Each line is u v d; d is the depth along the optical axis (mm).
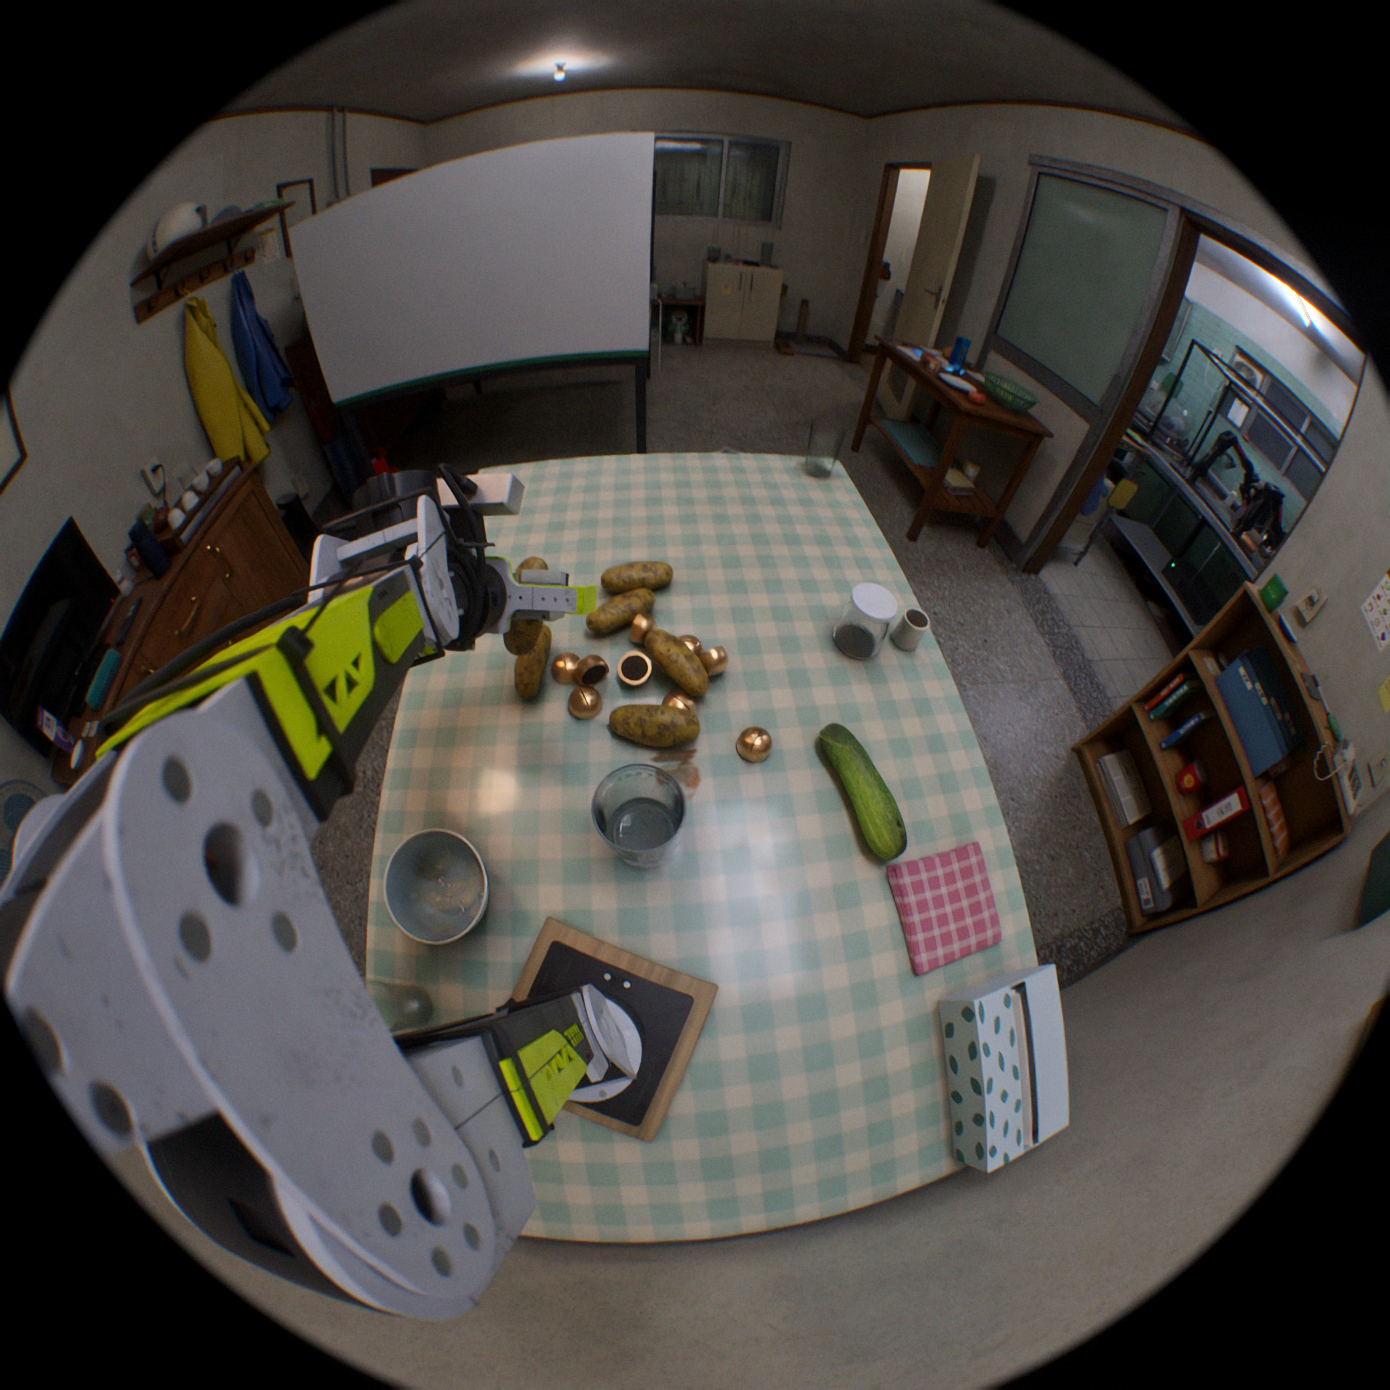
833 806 505
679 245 2784
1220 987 312
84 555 408
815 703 576
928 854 476
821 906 445
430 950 391
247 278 695
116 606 645
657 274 3014
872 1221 240
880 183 1924
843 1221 254
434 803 478
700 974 405
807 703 576
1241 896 606
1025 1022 323
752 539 737
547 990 364
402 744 513
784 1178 284
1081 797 1315
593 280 1118
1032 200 886
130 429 511
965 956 411
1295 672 461
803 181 2220
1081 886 1139
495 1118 82
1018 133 619
